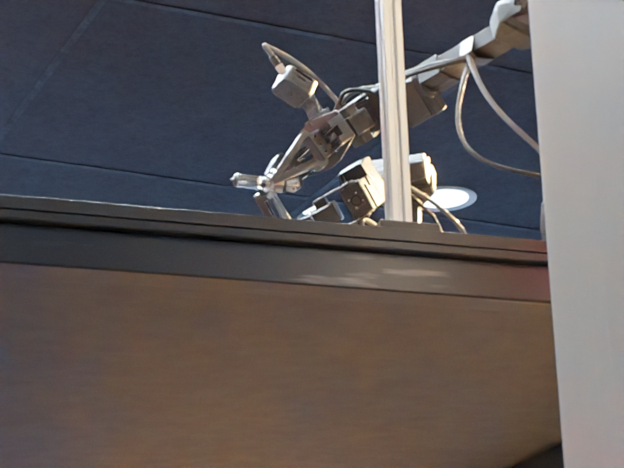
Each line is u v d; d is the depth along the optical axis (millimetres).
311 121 2311
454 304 1609
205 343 1842
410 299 1591
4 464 2387
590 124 1220
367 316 1764
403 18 4883
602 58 1210
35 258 1470
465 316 1774
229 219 1526
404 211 1619
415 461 2441
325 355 1900
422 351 1895
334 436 2278
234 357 1898
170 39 4970
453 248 1587
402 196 1626
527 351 1907
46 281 1628
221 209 6303
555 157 1362
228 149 5764
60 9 4775
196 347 1856
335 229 1555
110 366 1919
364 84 5300
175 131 5607
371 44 5029
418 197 2707
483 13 4867
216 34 4947
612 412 1223
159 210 1508
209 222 1519
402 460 2432
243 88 5304
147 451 2333
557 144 1361
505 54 5125
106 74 5182
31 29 4886
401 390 2056
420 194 2615
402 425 2228
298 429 2234
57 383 1983
